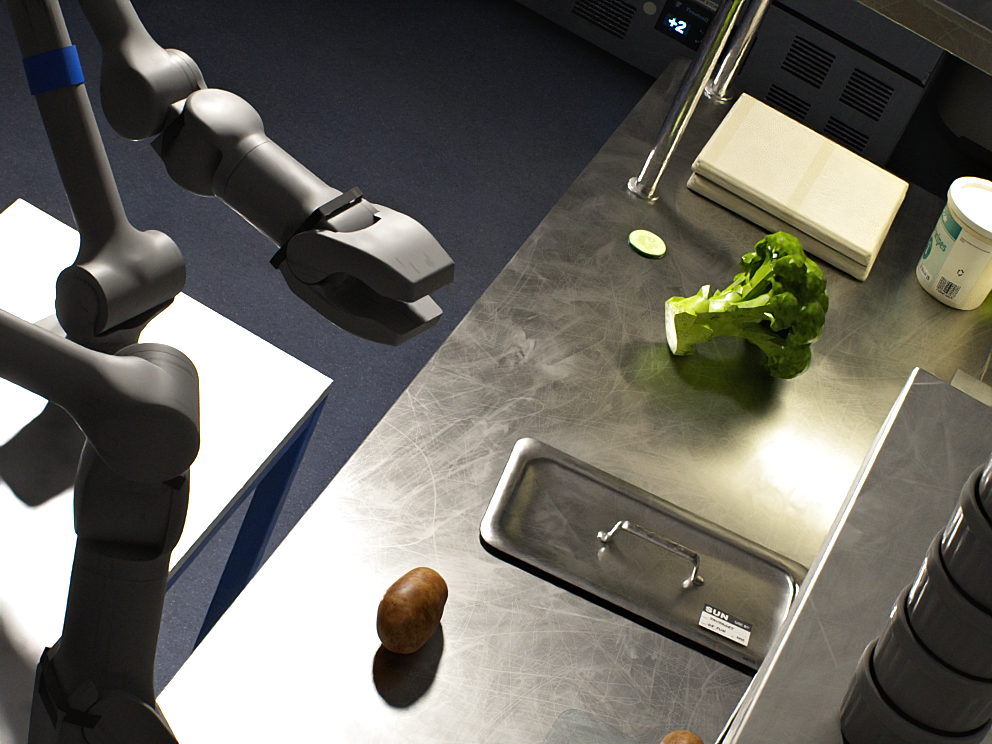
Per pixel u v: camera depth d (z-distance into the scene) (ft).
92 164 7.500
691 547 8.292
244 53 15.073
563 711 7.524
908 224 10.304
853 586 4.294
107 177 7.535
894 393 9.367
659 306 9.249
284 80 15.007
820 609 4.218
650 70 16.253
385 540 7.809
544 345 8.831
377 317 6.954
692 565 8.226
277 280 13.567
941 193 16.747
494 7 16.490
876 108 16.975
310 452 12.636
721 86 10.499
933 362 9.614
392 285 6.869
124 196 13.641
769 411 9.007
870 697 3.923
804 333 8.908
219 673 7.152
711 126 10.325
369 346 13.425
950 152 17.207
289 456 8.298
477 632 7.648
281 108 14.779
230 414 7.900
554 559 8.013
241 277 13.477
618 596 7.959
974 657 3.798
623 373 8.871
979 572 3.732
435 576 7.517
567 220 9.453
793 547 8.483
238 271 13.506
